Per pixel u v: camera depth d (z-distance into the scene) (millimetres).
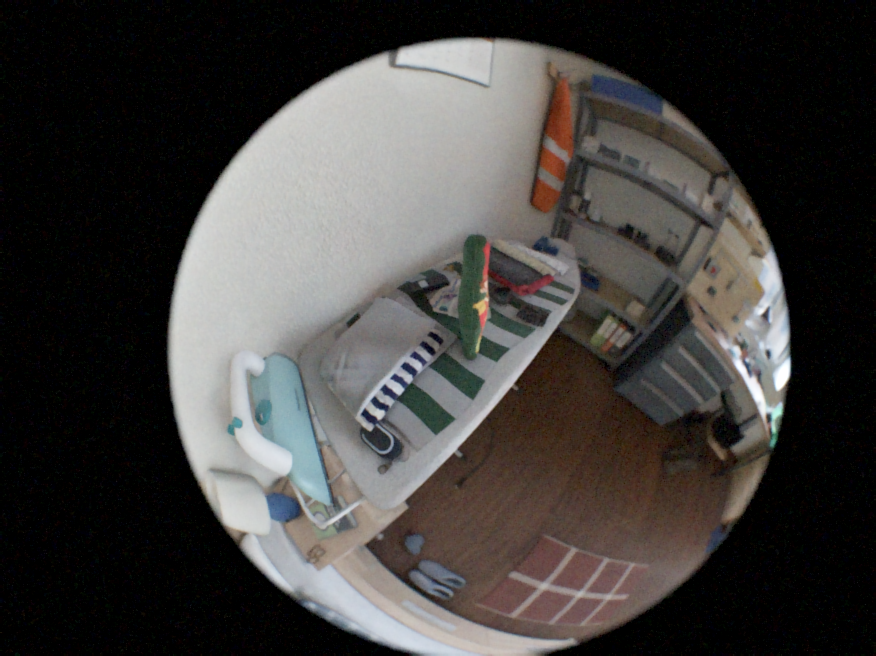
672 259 600
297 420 176
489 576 495
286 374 205
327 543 241
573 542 599
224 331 122
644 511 622
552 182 553
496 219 611
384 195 279
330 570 204
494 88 164
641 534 512
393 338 265
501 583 456
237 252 97
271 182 82
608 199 839
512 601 359
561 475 870
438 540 628
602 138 514
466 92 157
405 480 177
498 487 837
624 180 658
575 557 525
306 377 240
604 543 551
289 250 193
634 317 958
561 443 990
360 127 125
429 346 262
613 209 865
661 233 712
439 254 522
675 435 933
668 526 460
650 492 701
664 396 837
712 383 500
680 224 558
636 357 1080
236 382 96
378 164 217
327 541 246
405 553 549
